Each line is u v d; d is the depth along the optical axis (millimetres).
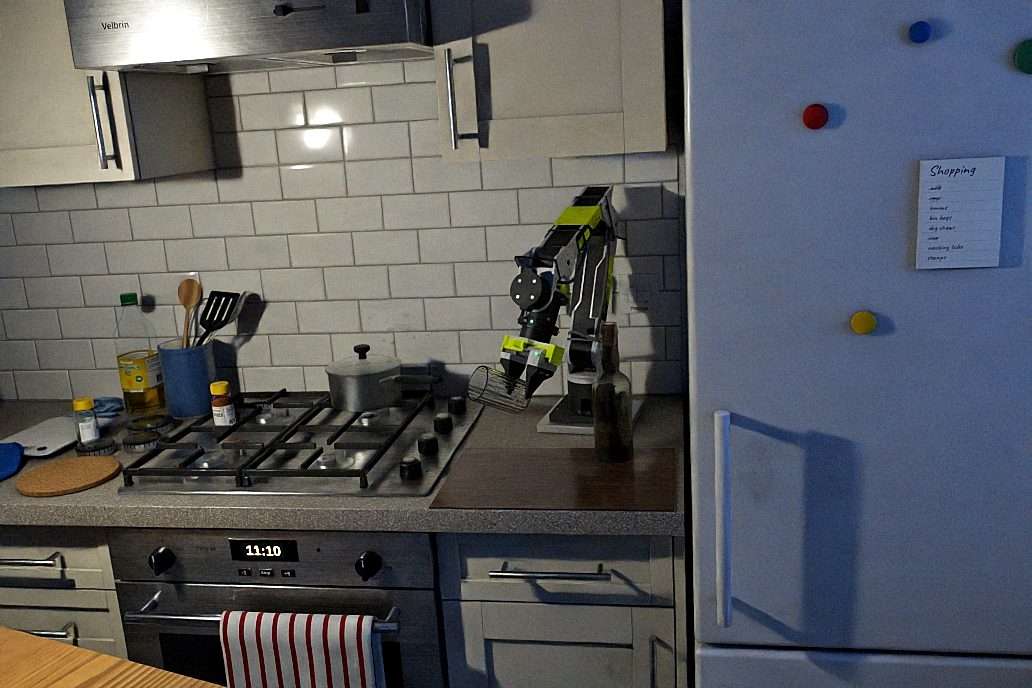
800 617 1470
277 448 1764
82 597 1750
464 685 1658
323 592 1631
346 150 2048
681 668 1579
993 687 1445
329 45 1532
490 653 1643
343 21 1518
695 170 1330
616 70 1608
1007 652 1429
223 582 1685
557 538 1559
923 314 1327
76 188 2178
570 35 1607
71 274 2235
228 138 2087
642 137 1621
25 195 2204
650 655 1536
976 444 1359
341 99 2023
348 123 2035
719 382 1399
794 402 1388
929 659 1455
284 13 1523
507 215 2025
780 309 1358
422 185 2039
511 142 1660
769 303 1359
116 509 1642
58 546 1741
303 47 1540
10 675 1367
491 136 1664
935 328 1329
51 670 1374
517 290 1635
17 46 1779
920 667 1457
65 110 1794
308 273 2134
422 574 1589
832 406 1380
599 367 1861
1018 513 1373
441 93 1660
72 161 1809
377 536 1586
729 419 1355
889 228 1306
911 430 1369
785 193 1318
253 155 2087
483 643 1631
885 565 1426
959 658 1450
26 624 1797
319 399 2196
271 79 2038
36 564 1695
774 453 1412
